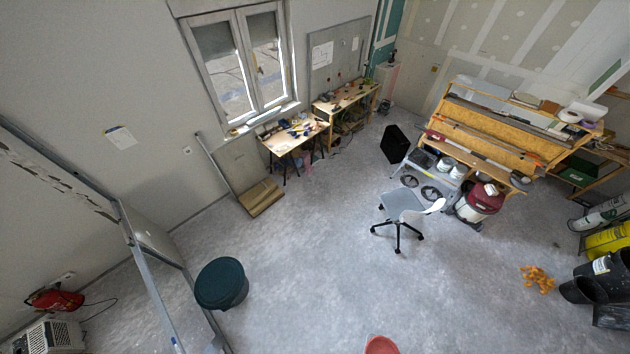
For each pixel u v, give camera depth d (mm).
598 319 2062
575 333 2022
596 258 2435
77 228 1871
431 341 1985
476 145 2507
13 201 1469
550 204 3017
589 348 1944
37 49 1193
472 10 2979
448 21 3243
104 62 1423
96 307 2136
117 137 1716
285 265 2437
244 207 2910
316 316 2112
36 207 1581
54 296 1910
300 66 2718
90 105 1491
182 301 2185
